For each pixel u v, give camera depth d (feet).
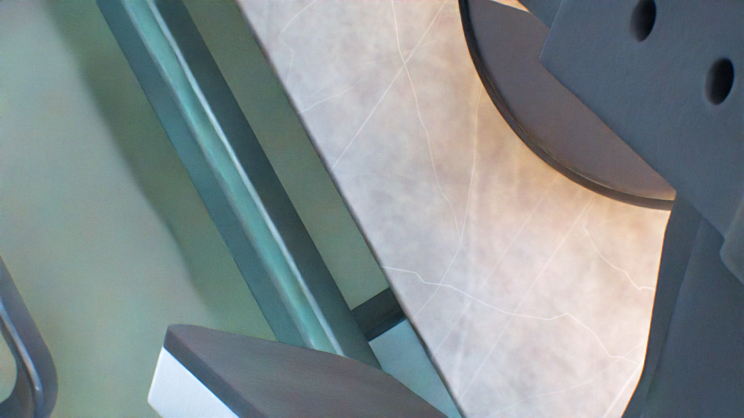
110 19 1.442
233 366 0.582
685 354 0.379
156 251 2.212
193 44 1.446
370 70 1.284
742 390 0.362
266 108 2.143
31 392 1.396
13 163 2.273
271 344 0.629
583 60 0.393
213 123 1.418
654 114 0.368
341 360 0.636
